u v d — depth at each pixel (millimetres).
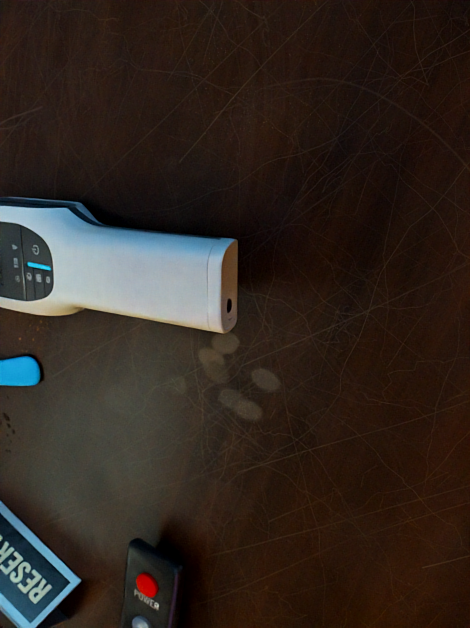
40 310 368
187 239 311
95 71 375
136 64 358
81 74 381
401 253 300
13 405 493
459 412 302
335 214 313
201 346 378
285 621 392
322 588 370
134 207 382
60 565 502
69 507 484
